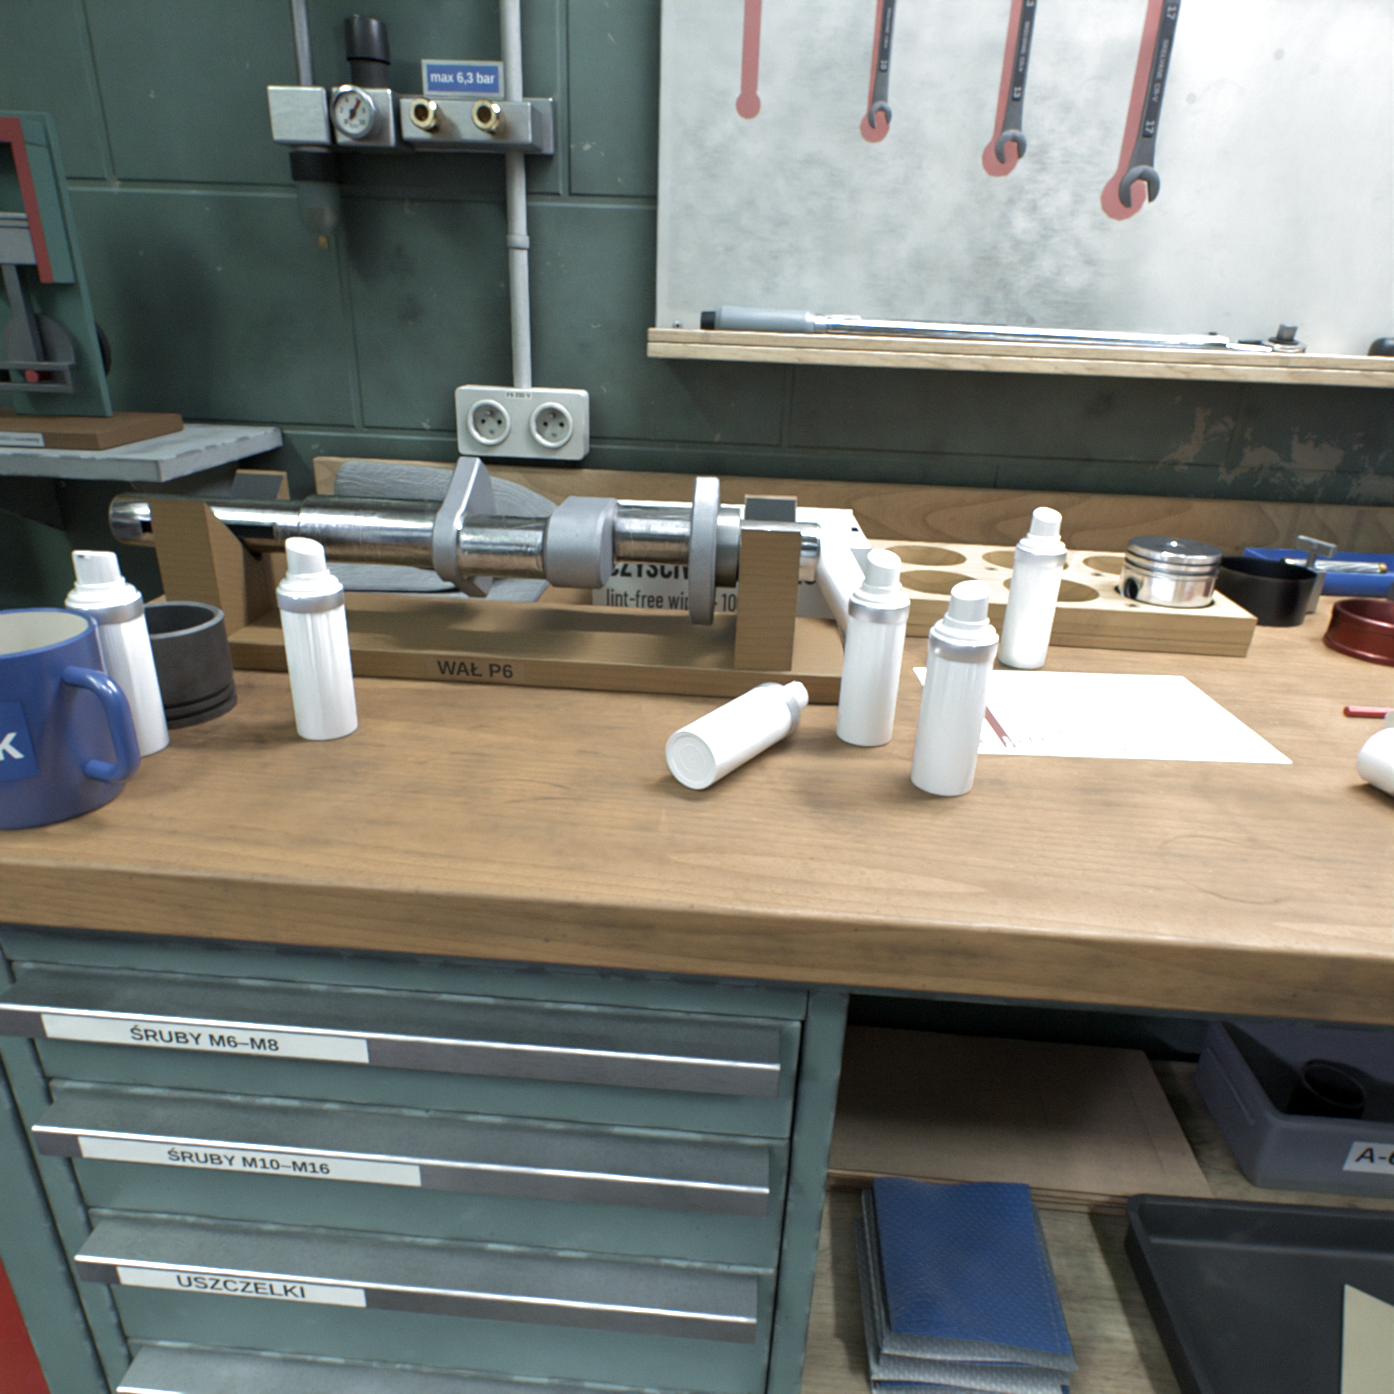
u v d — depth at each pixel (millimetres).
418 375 1088
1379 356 959
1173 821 526
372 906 448
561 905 440
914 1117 1169
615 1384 654
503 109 920
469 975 520
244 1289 590
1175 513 1062
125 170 1025
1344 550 1065
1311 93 910
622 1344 632
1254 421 1044
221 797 513
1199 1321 977
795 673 655
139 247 1055
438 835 485
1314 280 971
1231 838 511
